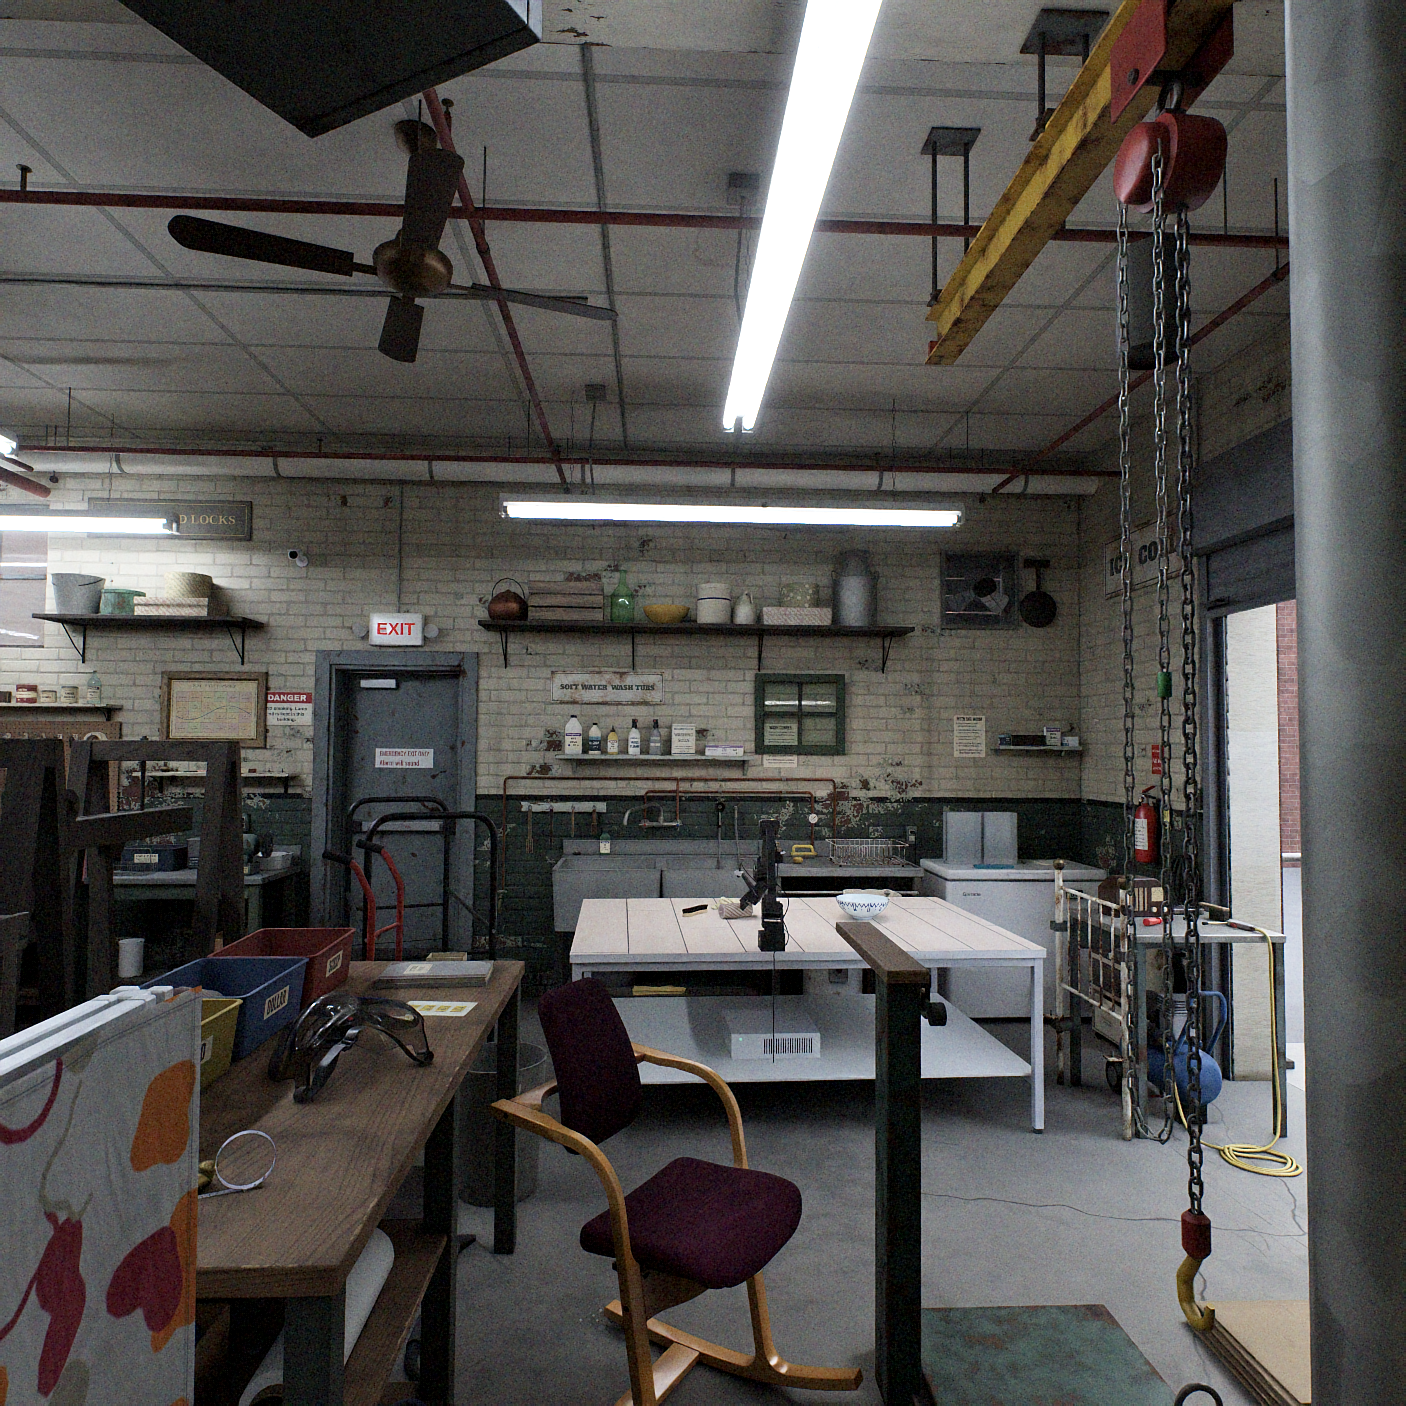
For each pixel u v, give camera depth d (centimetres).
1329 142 12.2
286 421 532.9
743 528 580.0
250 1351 152.3
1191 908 423.2
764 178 301.9
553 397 492.7
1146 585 505.6
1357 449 11.8
